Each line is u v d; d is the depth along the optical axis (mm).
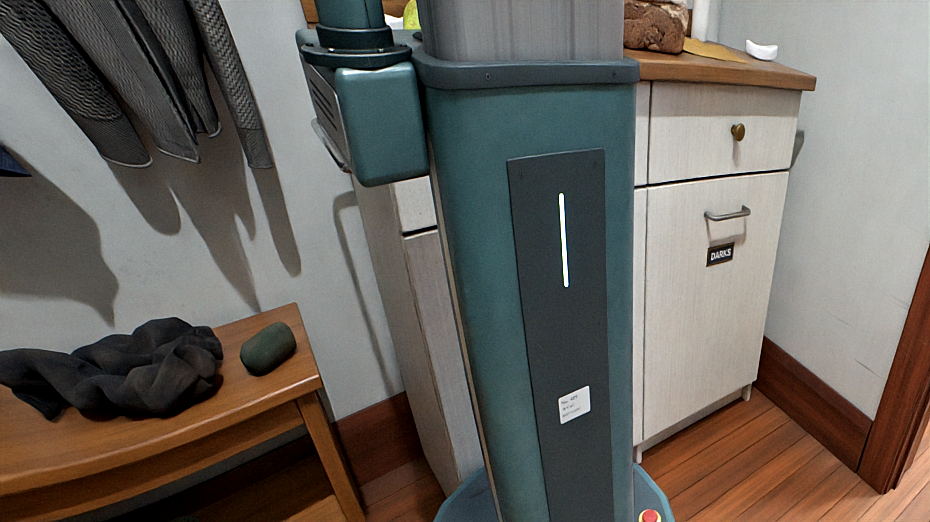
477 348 491
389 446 1218
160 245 706
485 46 359
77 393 573
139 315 722
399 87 348
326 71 335
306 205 848
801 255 1491
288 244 853
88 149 623
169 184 685
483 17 347
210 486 908
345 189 891
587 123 450
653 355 1258
